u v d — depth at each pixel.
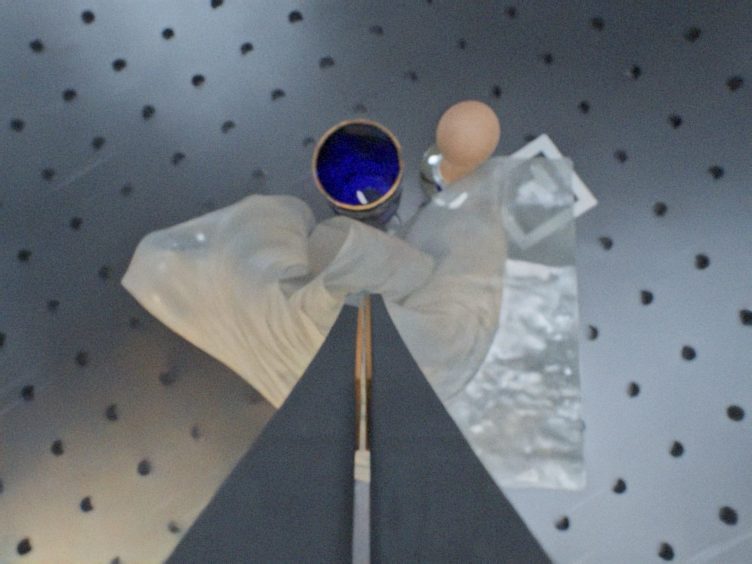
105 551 0.390
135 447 0.398
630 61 0.410
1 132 0.438
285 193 0.416
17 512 0.398
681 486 0.369
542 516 0.373
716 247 0.388
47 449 0.403
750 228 0.388
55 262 0.421
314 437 0.082
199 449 0.395
